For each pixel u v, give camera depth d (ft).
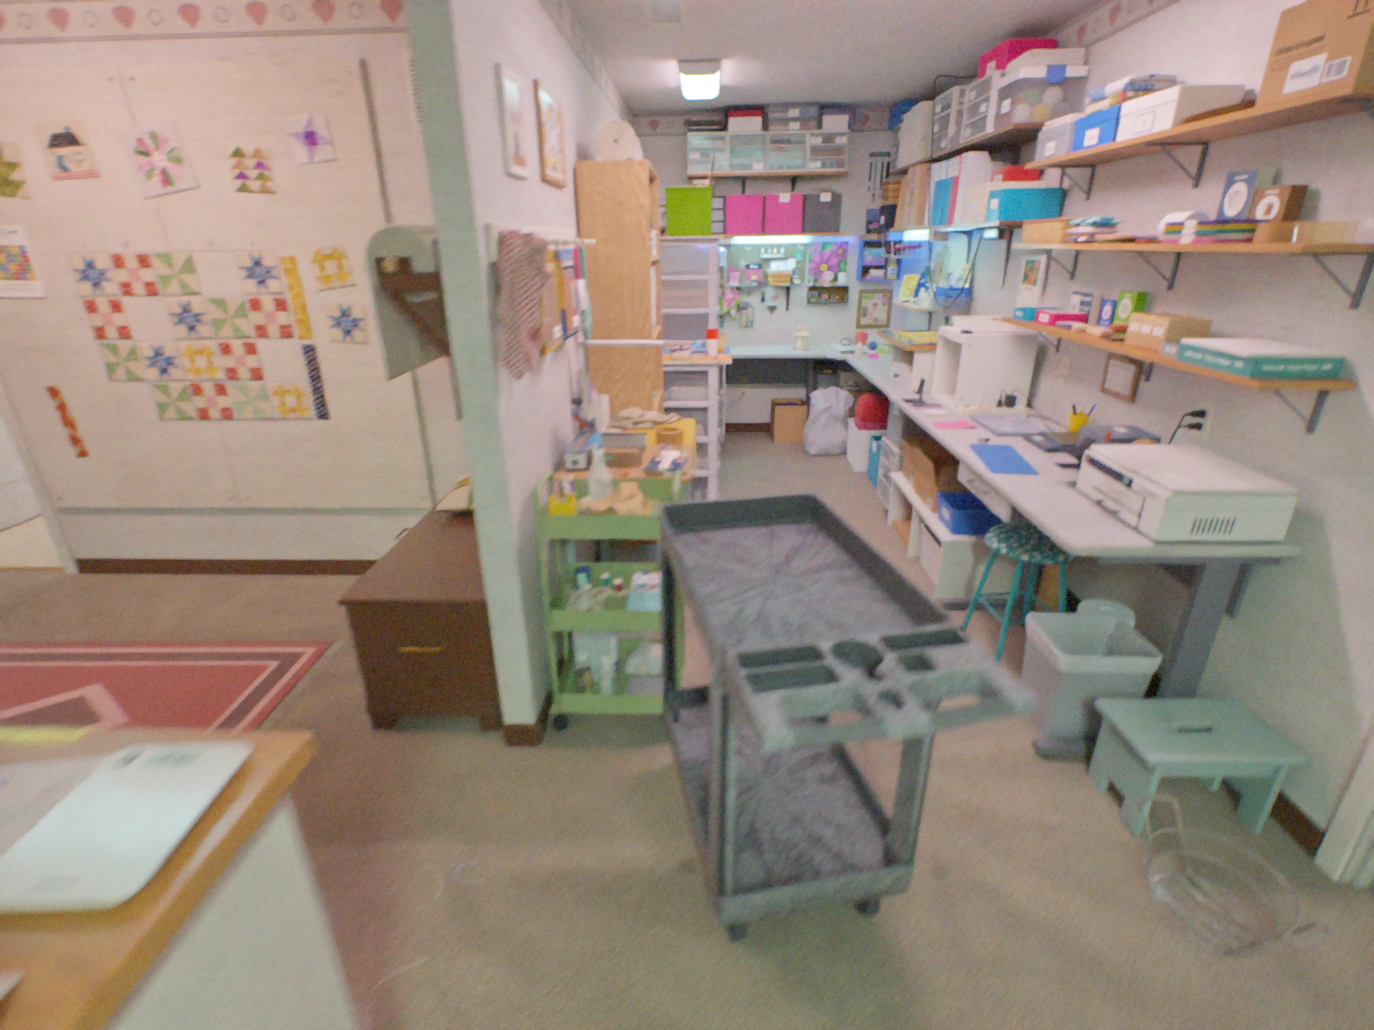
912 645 3.988
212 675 8.379
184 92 8.330
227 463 10.203
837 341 17.795
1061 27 9.865
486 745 7.158
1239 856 5.747
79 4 8.095
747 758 6.073
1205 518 5.807
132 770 2.645
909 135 14.222
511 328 5.710
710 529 6.012
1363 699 5.309
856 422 15.767
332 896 5.515
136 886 2.162
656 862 5.774
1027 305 10.805
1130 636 7.023
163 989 2.223
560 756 6.988
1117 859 5.737
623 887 5.554
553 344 7.088
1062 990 4.745
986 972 4.869
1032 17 9.438
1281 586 6.069
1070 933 5.133
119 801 2.497
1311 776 5.763
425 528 8.436
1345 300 5.467
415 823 6.202
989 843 5.907
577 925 5.249
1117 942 5.062
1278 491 5.702
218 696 7.983
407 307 5.721
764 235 16.010
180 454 10.177
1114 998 4.690
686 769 5.691
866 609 4.669
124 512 10.694
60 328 9.517
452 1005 4.709
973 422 9.938
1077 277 9.428
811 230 15.941
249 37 8.154
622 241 9.171
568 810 6.319
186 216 8.880
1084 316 8.887
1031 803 6.318
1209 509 5.783
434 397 9.775
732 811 4.285
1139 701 6.291
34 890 2.153
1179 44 7.400
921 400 11.199
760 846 5.186
